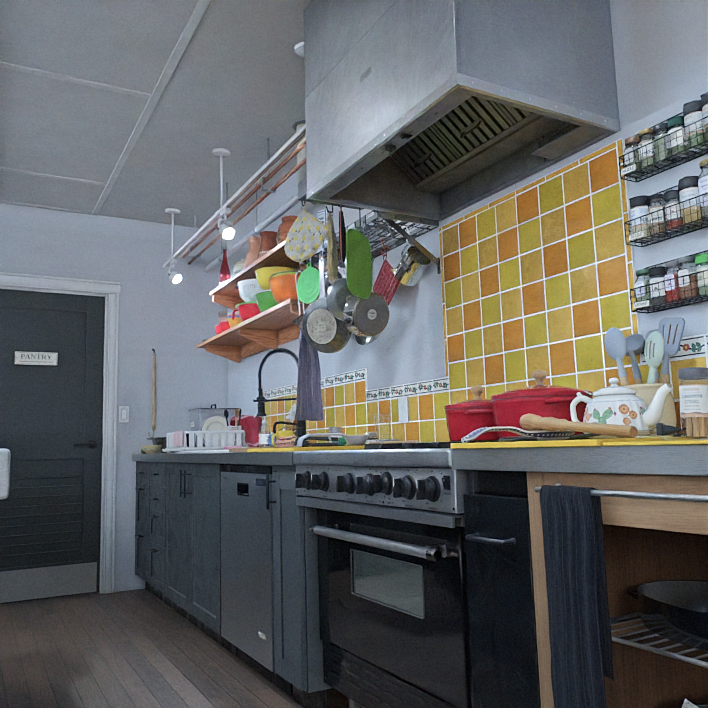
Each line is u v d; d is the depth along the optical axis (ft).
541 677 4.478
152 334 16.275
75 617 12.901
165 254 16.677
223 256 15.859
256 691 8.690
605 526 4.753
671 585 4.728
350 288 8.505
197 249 17.087
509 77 6.131
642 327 6.492
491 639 4.915
